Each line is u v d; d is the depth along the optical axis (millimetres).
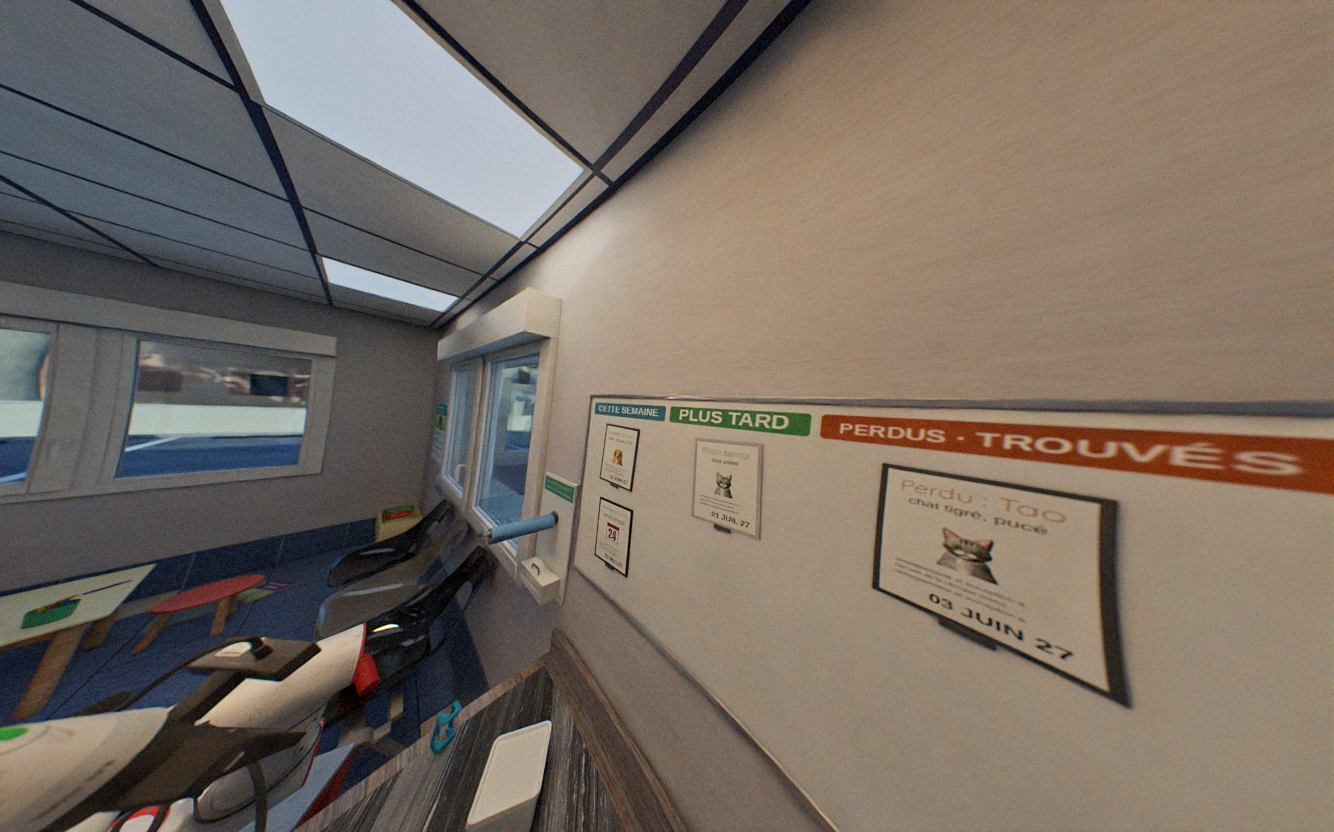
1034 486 342
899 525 408
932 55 458
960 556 372
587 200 1046
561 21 633
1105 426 319
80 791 350
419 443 3183
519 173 961
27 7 830
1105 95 360
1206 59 333
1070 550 326
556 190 1010
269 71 815
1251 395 292
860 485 443
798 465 505
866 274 471
